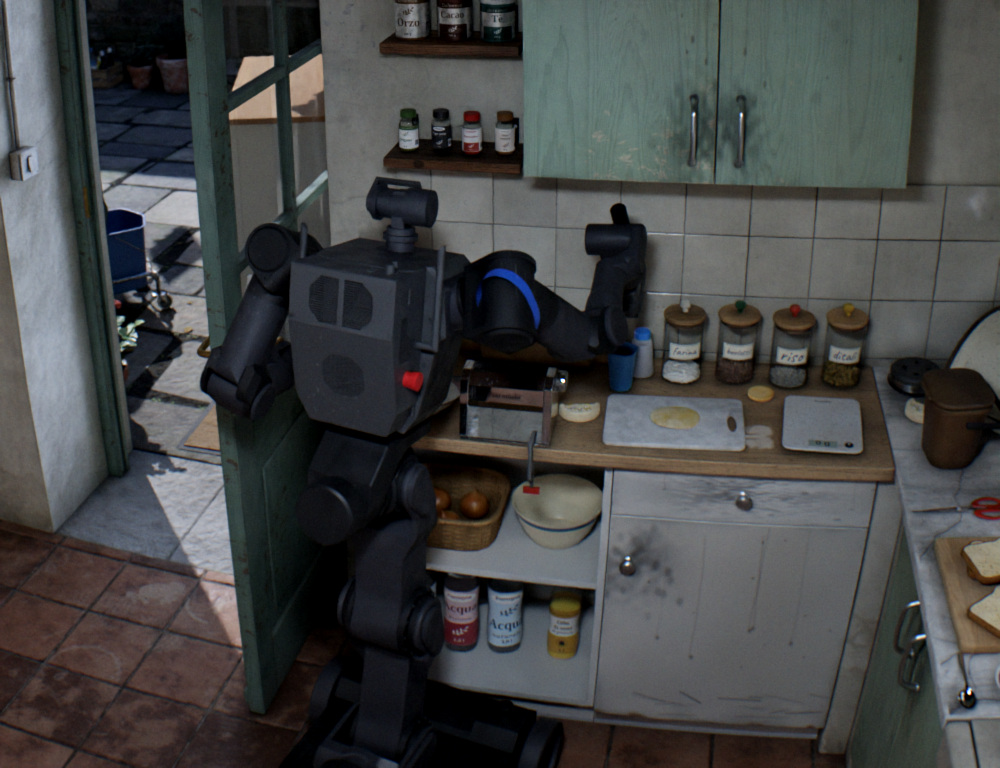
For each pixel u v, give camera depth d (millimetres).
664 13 2088
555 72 2174
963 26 2179
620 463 2107
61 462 3285
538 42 2174
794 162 2054
